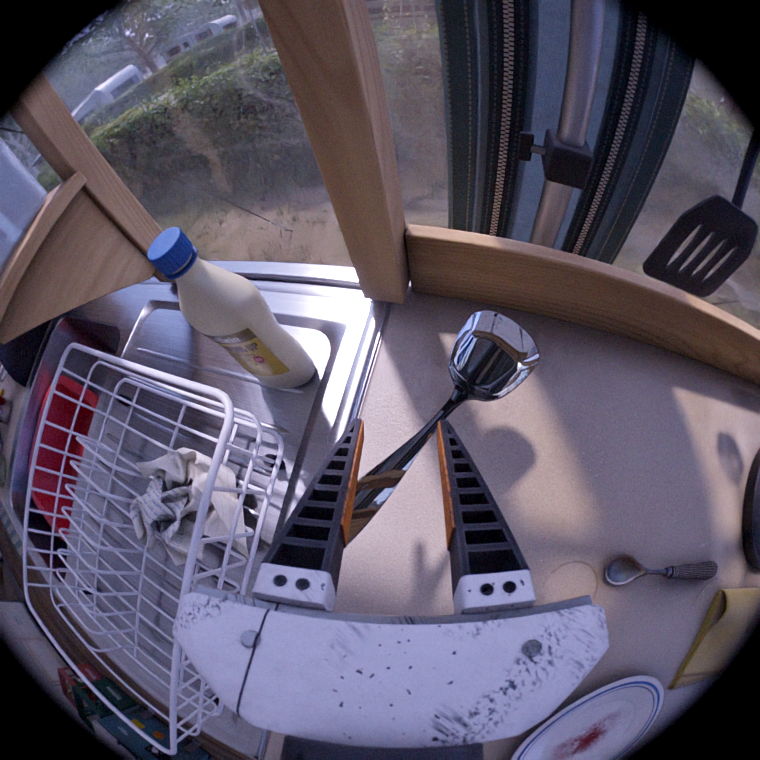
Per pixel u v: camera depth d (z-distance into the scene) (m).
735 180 1.081
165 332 0.411
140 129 2.165
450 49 0.154
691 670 0.122
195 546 0.177
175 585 0.283
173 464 0.292
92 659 0.888
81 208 0.232
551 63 0.134
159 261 0.160
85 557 0.307
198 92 1.833
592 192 0.235
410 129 2.044
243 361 0.284
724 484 0.212
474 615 0.080
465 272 0.301
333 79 0.126
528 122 0.197
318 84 0.130
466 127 0.224
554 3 0.080
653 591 0.198
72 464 0.247
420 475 0.291
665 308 0.230
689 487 0.227
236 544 0.275
